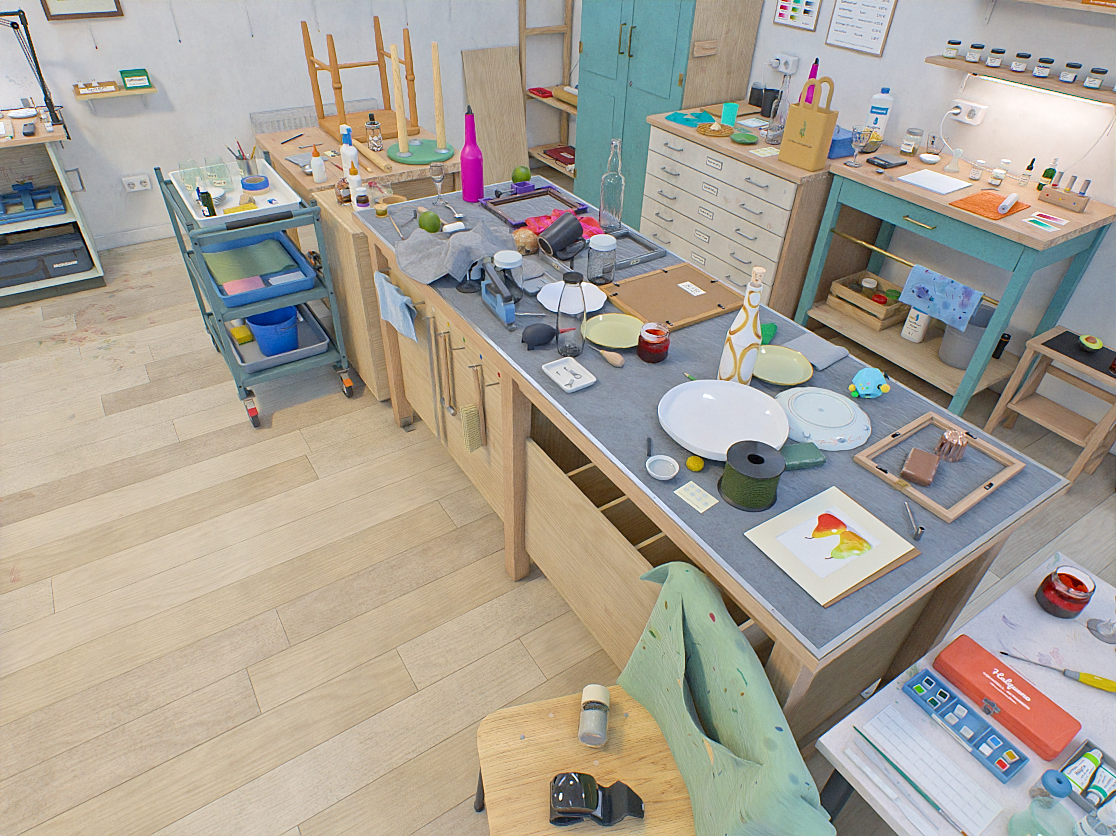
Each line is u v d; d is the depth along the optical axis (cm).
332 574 226.9
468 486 260.7
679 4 339.3
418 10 432.9
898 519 128.8
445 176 311.7
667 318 181.7
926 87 302.1
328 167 297.1
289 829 166.9
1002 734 113.4
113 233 407.0
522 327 178.9
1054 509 259.5
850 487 135.2
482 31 461.6
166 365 317.2
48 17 339.0
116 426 282.5
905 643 176.6
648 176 366.2
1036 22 261.3
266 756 180.3
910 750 110.8
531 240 210.3
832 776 117.9
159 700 191.5
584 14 401.0
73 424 282.8
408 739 184.8
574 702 146.1
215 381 308.6
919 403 157.5
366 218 230.9
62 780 174.3
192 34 376.8
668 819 128.5
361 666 201.2
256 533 239.8
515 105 490.9
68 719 186.6
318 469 265.8
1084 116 258.2
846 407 151.3
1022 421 301.4
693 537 124.0
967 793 105.8
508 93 485.0
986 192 264.7
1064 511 258.8
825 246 308.7
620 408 153.1
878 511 130.3
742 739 110.0
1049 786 101.8
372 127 307.8
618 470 138.1
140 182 398.0
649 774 134.8
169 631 208.6
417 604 218.6
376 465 268.4
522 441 190.8
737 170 314.1
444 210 238.0
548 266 206.7
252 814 169.3
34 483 255.8
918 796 105.4
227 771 177.1
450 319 203.9
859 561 119.9
